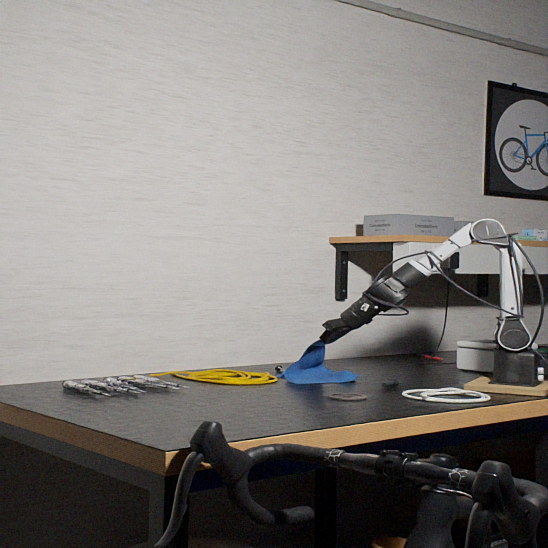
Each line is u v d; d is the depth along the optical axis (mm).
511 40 2773
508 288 1767
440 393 1692
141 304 2000
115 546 1972
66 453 1417
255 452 1197
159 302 2030
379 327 2489
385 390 1744
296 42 2278
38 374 1849
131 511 1995
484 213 2776
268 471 1302
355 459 1136
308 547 2330
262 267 2219
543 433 1759
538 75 2933
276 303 2250
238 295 2173
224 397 1624
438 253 1788
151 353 2019
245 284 2186
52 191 1862
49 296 1861
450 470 1057
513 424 1673
